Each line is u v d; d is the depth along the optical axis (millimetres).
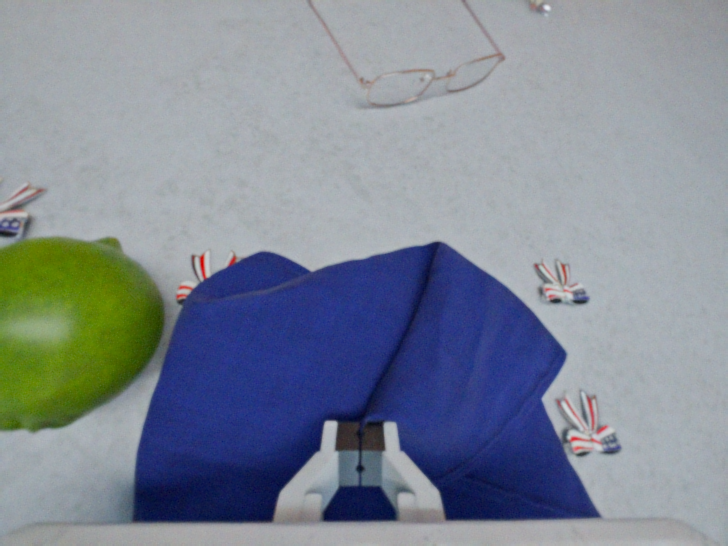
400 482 108
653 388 199
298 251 180
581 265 223
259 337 135
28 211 157
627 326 212
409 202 210
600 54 335
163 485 118
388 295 169
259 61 226
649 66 349
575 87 302
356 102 232
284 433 142
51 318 93
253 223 180
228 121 202
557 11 348
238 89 213
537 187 241
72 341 96
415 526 84
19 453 124
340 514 139
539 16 335
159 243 165
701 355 217
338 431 126
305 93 224
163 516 116
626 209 254
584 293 204
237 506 130
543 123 271
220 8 236
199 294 134
